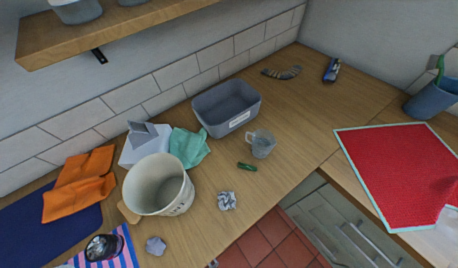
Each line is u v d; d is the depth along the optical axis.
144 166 0.462
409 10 0.593
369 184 0.515
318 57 0.904
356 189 0.513
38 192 0.592
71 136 0.595
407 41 0.637
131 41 0.517
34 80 0.446
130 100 0.636
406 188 0.500
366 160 0.558
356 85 0.762
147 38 0.538
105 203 0.554
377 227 0.516
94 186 0.577
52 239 0.502
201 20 0.602
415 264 0.471
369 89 0.741
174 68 0.655
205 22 0.615
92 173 0.609
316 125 0.657
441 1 0.530
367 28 0.713
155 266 0.447
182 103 0.792
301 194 0.826
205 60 0.717
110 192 0.568
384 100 0.699
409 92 0.706
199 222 0.498
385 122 0.638
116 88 0.580
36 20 0.343
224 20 0.655
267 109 0.726
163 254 0.460
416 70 0.659
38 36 0.296
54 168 0.638
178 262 0.447
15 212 0.558
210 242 0.467
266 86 0.809
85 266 0.459
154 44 0.562
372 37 0.716
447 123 0.613
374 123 0.640
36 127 0.513
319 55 0.914
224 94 0.745
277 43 0.926
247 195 0.530
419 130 0.604
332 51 0.879
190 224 0.497
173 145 0.627
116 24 0.297
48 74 0.454
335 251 0.833
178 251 0.461
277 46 0.943
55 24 0.322
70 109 0.539
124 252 0.470
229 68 0.834
